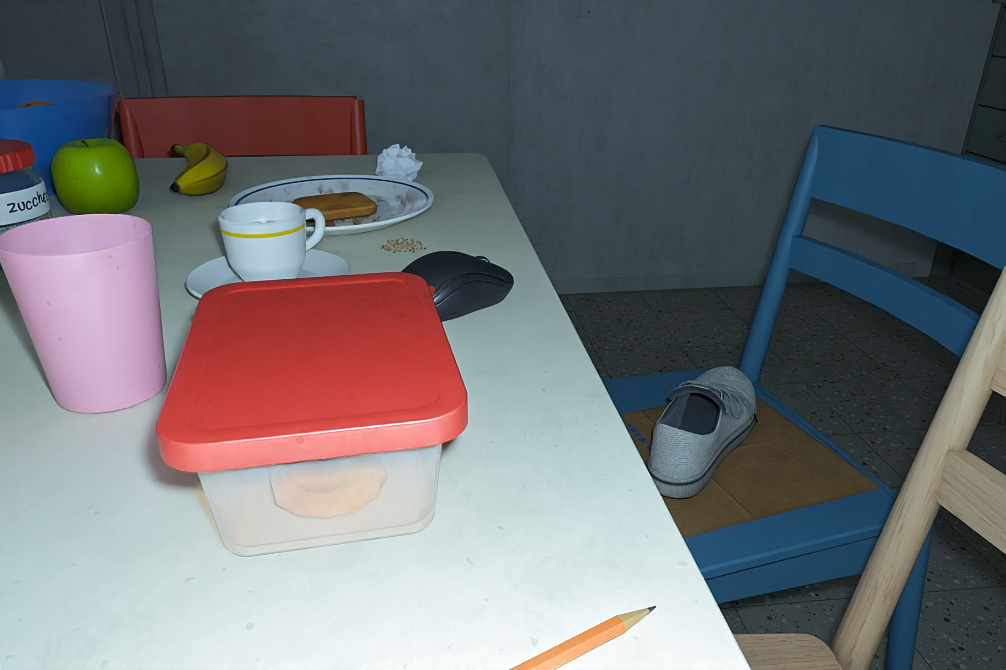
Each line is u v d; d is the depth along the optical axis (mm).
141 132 1220
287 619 301
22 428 426
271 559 332
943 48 2453
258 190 817
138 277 422
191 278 590
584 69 2341
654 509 363
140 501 368
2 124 752
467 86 2205
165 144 1237
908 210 917
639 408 1045
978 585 1396
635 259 2621
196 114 1233
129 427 427
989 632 1298
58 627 299
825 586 1387
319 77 2134
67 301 404
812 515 842
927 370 2137
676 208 2563
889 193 939
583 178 2481
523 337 533
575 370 489
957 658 1249
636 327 2387
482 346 520
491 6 2128
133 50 2070
